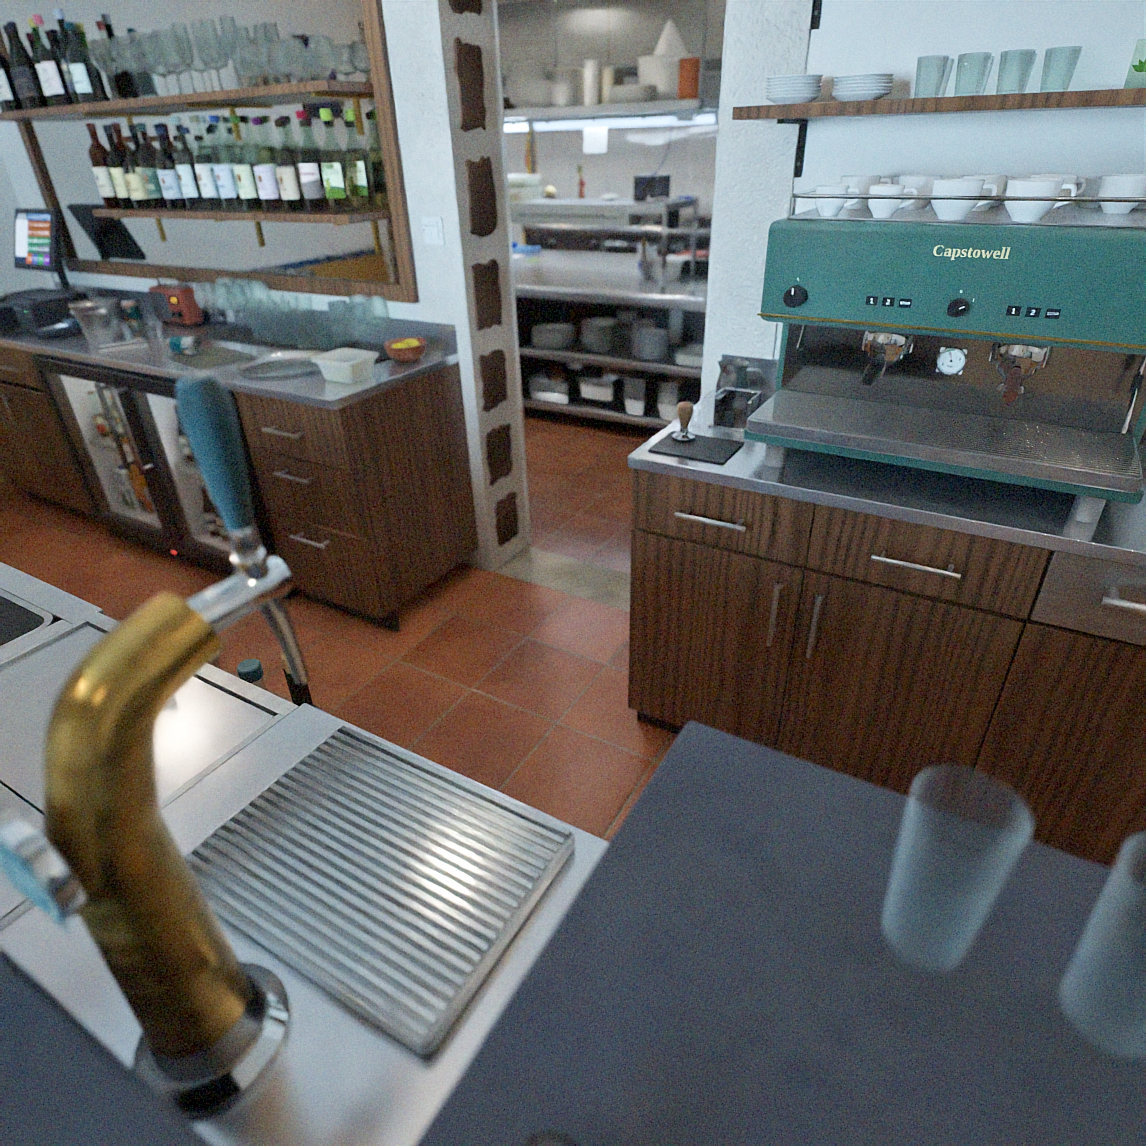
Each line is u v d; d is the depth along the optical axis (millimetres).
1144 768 1446
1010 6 1472
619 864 512
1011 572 1405
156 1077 565
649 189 3969
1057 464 1306
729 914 477
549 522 3412
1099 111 1476
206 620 488
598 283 4195
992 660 1504
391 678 2443
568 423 4603
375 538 2451
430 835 752
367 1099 566
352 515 2378
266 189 2452
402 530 2560
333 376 2306
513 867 716
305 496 2463
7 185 3513
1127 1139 364
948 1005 423
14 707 992
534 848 735
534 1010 427
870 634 1620
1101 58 1440
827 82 1688
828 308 1425
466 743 2168
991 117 1567
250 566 514
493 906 680
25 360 3033
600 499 3616
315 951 668
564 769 2068
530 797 1982
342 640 2639
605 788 2003
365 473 2337
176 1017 528
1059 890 485
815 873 501
